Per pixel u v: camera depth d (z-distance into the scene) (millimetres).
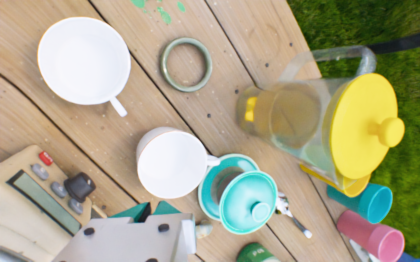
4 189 172
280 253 486
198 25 327
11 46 250
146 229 129
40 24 255
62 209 219
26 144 272
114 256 108
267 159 423
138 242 118
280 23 379
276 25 377
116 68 293
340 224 537
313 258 540
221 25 343
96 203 319
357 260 626
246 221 326
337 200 482
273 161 429
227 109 371
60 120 282
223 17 339
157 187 310
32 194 191
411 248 2362
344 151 211
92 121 298
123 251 111
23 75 258
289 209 470
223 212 327
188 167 345
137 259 105
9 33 248
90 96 284
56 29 219
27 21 251
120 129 313
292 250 501
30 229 179
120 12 285
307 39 1356
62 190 237
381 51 1301
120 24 288
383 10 1546
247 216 324
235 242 430
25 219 176
